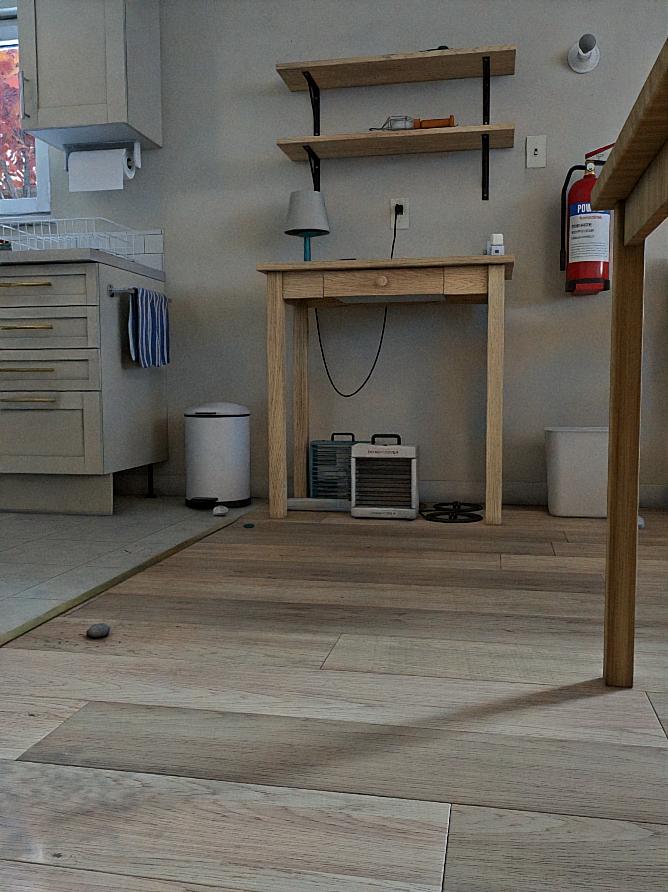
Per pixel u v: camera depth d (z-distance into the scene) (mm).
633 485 1204
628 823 852
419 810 879
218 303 3242
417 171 3047
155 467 3351
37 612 1643
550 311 2991
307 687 1235
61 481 2871
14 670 1313
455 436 3096
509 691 1216
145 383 3104
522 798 904
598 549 2239
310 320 3173
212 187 3210
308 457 3129
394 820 859
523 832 836
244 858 792
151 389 3159
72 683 1255
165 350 3064
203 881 756
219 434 2961
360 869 773
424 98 3021
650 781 941
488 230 3012
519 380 3032
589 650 1400
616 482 1209
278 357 2727
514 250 2999
